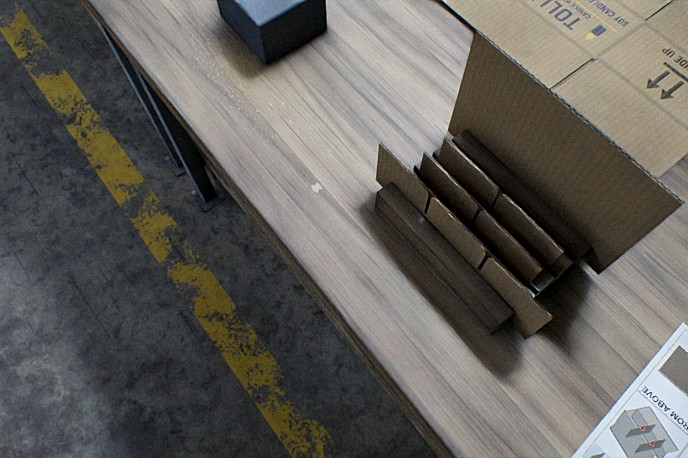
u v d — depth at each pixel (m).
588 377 0.580
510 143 0.608
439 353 0.592
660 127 0.707
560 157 0.553
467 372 0.583
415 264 0.636
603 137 0.490
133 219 1.556
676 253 0.640
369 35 0.787
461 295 0.596
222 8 0.774
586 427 0.559
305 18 0.743
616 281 0.625
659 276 0.628
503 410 0.566
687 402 0.568
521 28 0.781
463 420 0.562
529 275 0.559
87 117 1.709
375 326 0.605
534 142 0.573
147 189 1.598
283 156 0.701
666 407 0.566
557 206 0.605
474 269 0.587
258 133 0.716
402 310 0.613
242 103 0.737
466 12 0.795
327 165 0.695
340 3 0.815
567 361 0.587
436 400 0.571
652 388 0.574
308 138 0.712
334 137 0.713
